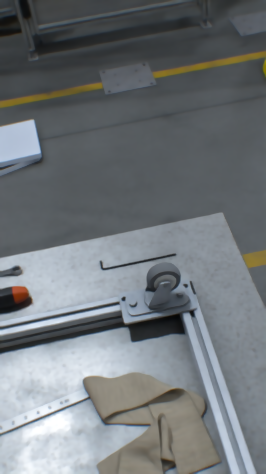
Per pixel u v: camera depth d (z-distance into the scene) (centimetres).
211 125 278.4
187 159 260.7
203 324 83.7
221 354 83.3
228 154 260.1
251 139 266.5
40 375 84.1
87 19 339.3
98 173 260.5
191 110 290.0
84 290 95.2
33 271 99.7
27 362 86.0
